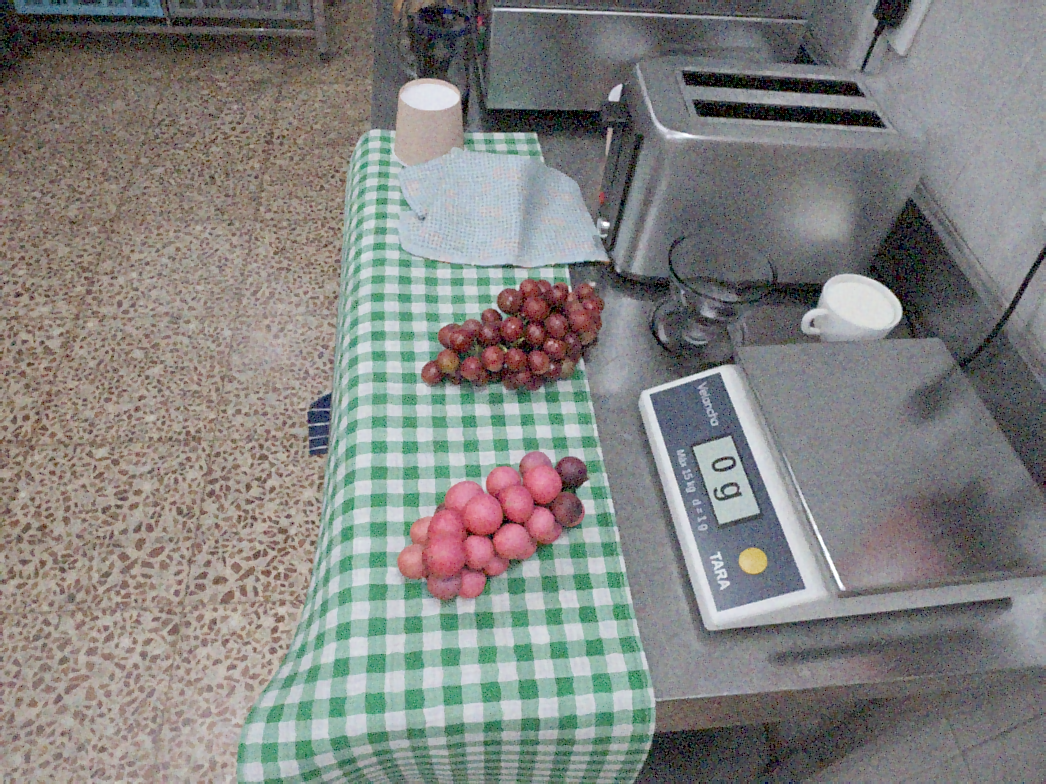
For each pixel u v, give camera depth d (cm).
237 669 139.4
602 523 66.0
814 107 77.3
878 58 96.2
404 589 60.4
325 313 199.5
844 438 64.0
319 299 202.6
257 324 194.9
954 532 58.8
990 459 63.9
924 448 64.0
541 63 99.6
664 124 72.5
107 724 131.3
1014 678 62.6
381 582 60.4
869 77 82.6
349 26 302.8
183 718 133.1
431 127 92.5
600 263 88.4
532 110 108.8
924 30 87.3
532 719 55.4
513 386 73.7
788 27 99.5
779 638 60.7
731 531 61.6
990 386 75.6
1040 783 72.7
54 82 259.8
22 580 146.4
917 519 59.3
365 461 67.7
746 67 81.5
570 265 87.7
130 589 147.3
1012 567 57.2
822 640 60.8
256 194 229.0
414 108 91.1
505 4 93.1
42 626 141.1
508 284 84.6
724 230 80.0
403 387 73.7
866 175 75.4
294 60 282.0
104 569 149.4
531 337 72.1
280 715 56.2
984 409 67.5
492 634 58.6
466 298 82.6
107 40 280.9
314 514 161.4
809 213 78.7
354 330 78.9
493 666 56.7
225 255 210.6
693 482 65.3
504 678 56.1
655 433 69.4
